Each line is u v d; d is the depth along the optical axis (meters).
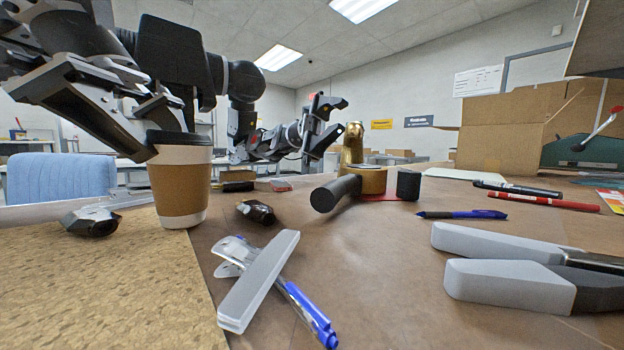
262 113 5.413
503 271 0.124
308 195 0.374
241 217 0.255
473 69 2.661
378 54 3.573
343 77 4.488
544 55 2.184
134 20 2.761
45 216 0.240
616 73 1.055
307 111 5.848
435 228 0.187
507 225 0.254
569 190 0.496
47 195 1.096
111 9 0.194
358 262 0.164
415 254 0.179
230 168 4.686
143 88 0.233
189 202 0.202
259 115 5.363
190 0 2.325
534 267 0.128
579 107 1.233
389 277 0.147
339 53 3.578
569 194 0.451
